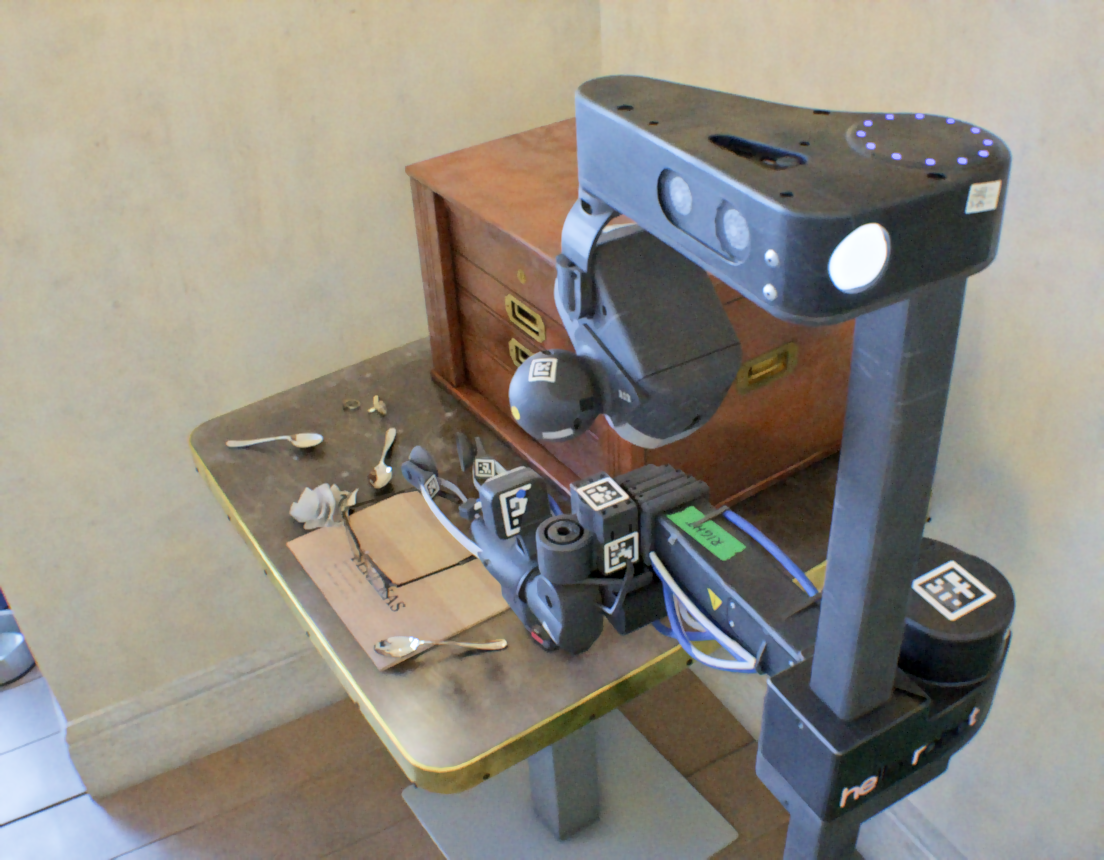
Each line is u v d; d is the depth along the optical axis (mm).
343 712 2038
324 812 1856
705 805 1828
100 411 1556
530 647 1138
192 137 1431
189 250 1509
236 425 1480
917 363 510
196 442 1453
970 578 710
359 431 1456
